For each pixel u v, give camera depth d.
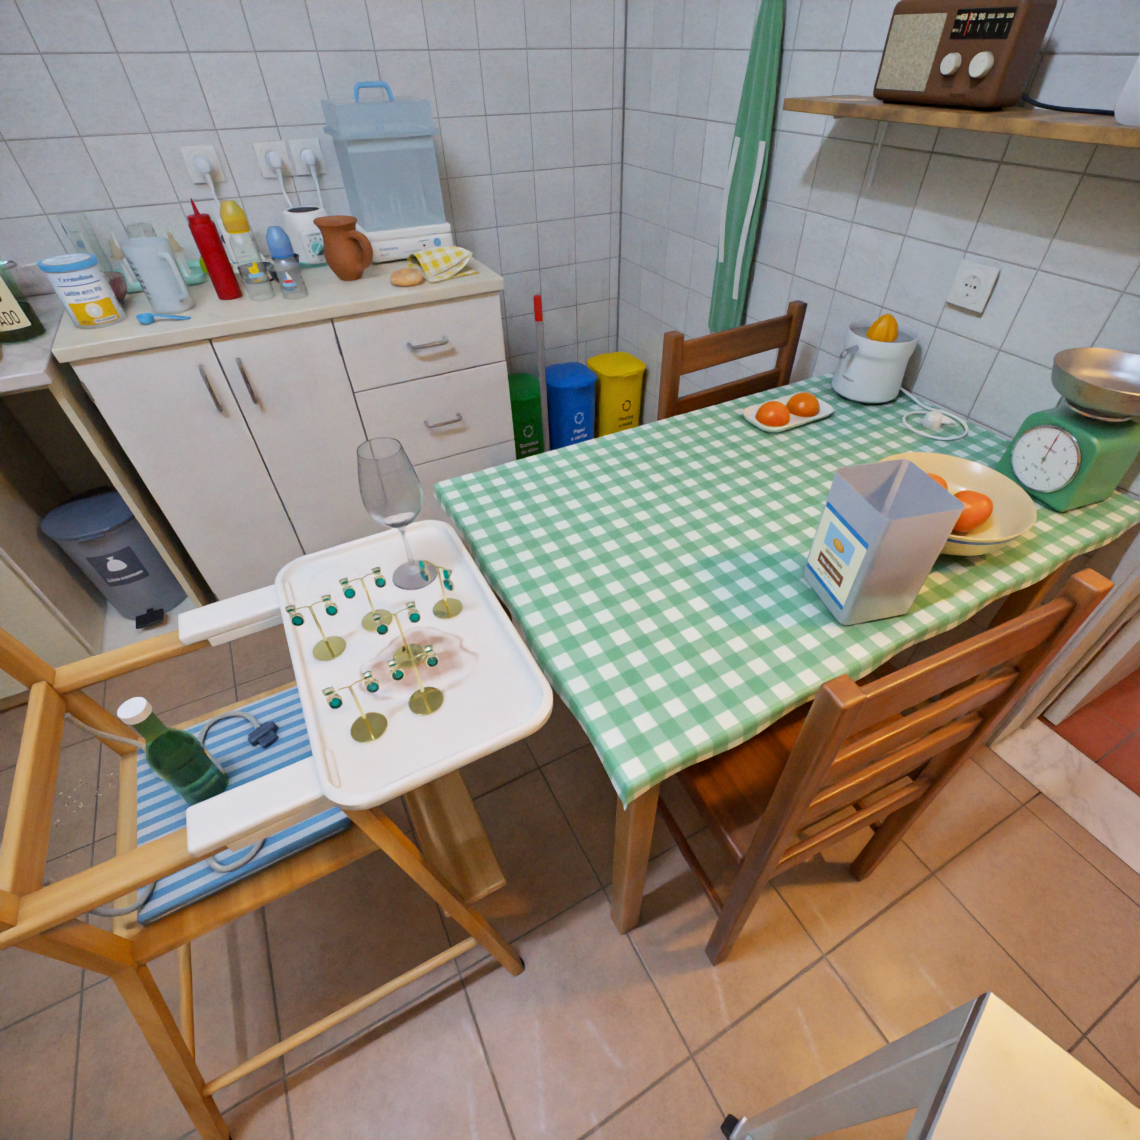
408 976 0.990
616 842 0.968
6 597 1.411
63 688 0.786
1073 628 0.722
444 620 0.846
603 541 0.976
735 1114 1.008
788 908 1.249
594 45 1.810
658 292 2.119
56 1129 0.997
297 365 1.459
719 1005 1.122
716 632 0.825
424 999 1.131
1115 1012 1.112
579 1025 1.100
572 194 2.041
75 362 1.248
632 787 0.658
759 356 1.784
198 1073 0.879
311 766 0.670
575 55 1.801
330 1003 1.126
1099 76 0.930
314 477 1.653
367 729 0.709
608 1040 1.083
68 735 1.564
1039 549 0.957
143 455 1.414
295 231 1.580
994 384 1.221
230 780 0.843
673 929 1.218
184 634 0.820
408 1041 1.083
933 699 1.637
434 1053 1.070
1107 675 1.440
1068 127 0.831
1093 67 0.933
